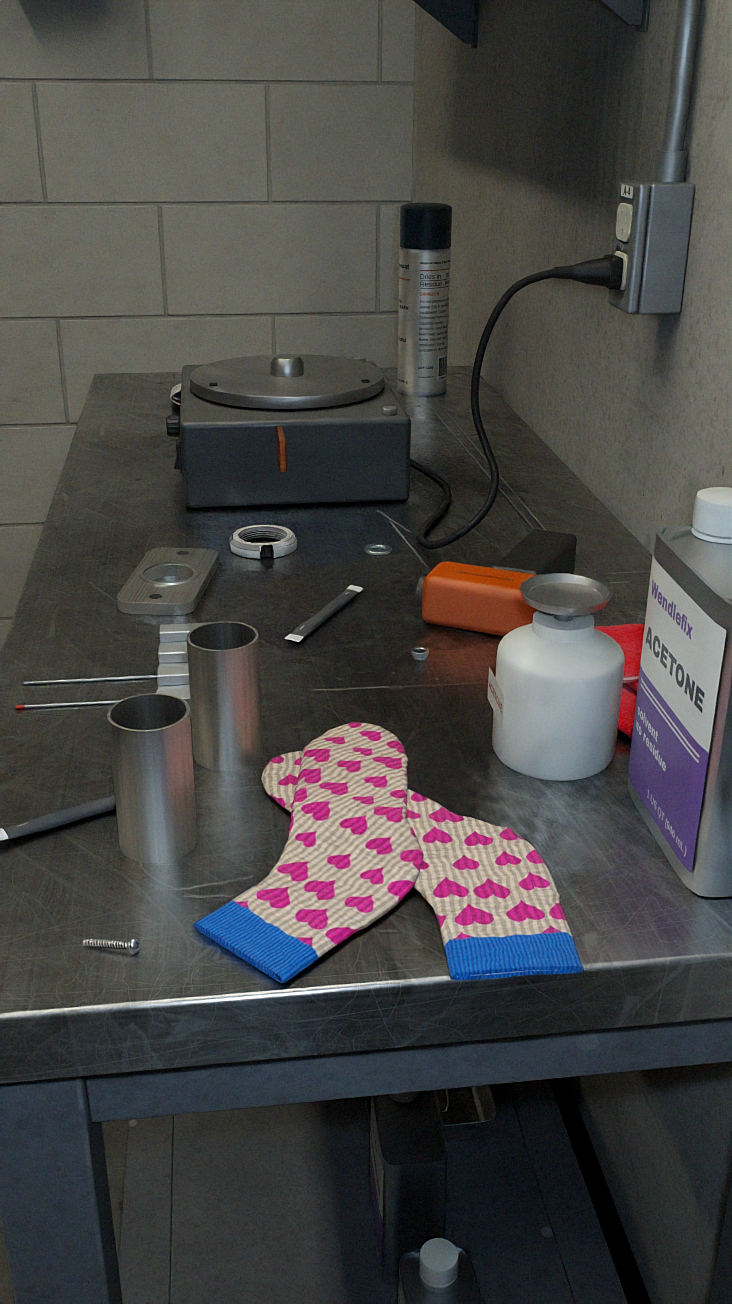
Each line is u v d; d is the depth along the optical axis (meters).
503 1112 1.355
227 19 2.106
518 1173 1.280
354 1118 1.346
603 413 1.244
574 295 1.322
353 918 0.592
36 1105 0.599
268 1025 0.558
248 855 0.648
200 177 2.208
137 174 2.192
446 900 0.605
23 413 2.345
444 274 1.529
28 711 0.793
